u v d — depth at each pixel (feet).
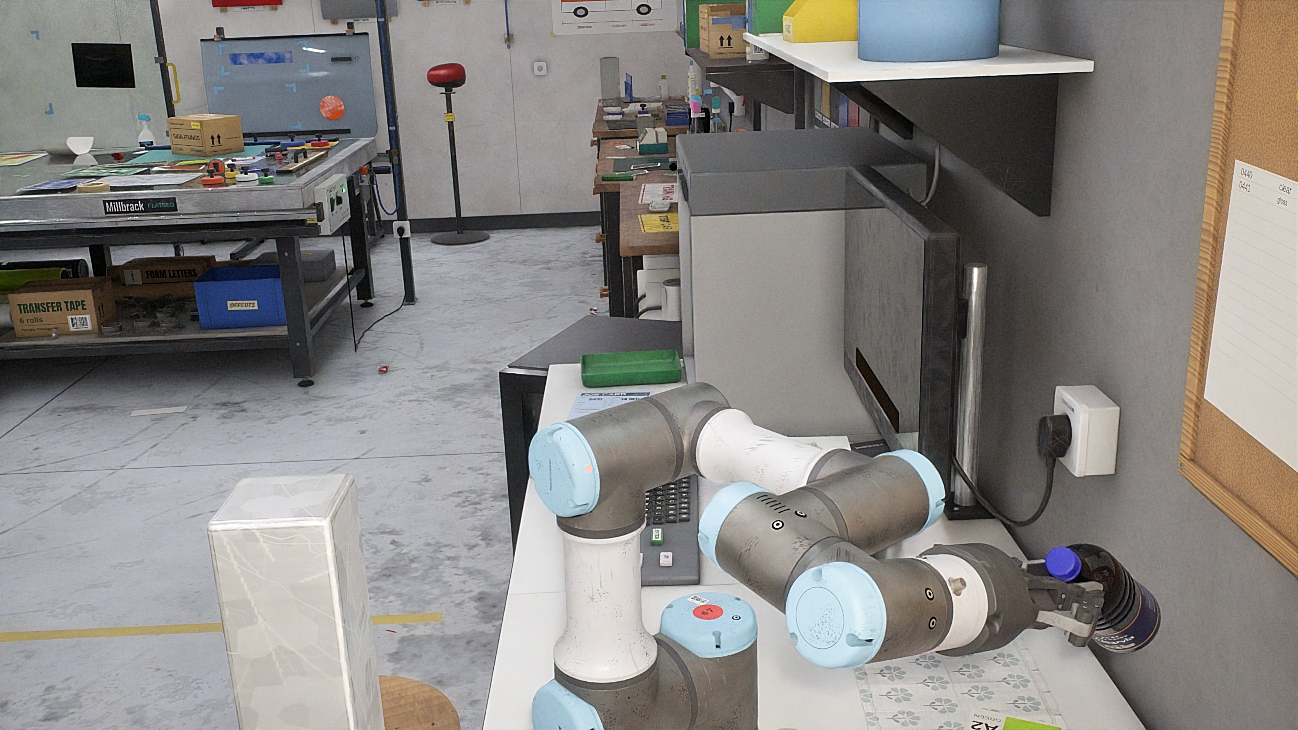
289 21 26.841
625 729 3.387
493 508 13.327
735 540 2.665
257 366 18.707
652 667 3.412
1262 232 3.271
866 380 5.938
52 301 17.733
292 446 15.371
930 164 7.004
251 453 15.192
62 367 19.050
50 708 9.898
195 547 12.674
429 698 6.178
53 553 12.666
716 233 6.440
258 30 26.882
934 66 4.520
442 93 26.312
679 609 3.731
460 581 11.730
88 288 17.795
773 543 2.602
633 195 14.384
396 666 10.309
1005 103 4.894
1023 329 5.452
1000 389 5.838
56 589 11.890
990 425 6.030
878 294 5.568
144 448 15.503
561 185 28.073
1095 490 4.669
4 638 11.011
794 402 6.736
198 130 19.635
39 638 10.987
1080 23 4.615
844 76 4.490
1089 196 4.600
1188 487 3.872
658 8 26.938
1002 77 4.863
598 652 3.336
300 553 0.957
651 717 3.441
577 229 27.976
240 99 25.930
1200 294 3.607
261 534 0.951
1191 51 3.722
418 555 12.299
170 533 13.027
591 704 3.353
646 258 14.351
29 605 11.597
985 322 6.040
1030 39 5.190
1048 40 4.971
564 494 3.142
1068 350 4.895
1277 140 3.178
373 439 15.499
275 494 0.999
